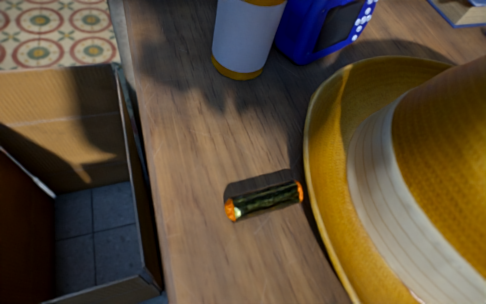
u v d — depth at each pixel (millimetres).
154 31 225
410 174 144
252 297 143
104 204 876
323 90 203
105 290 362
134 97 596
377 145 169
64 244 799
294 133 202
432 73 257
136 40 216
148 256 443
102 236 829
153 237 765
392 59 243
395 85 248
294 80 230
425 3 348
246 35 181
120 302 578
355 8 218
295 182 166
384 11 317
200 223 156
